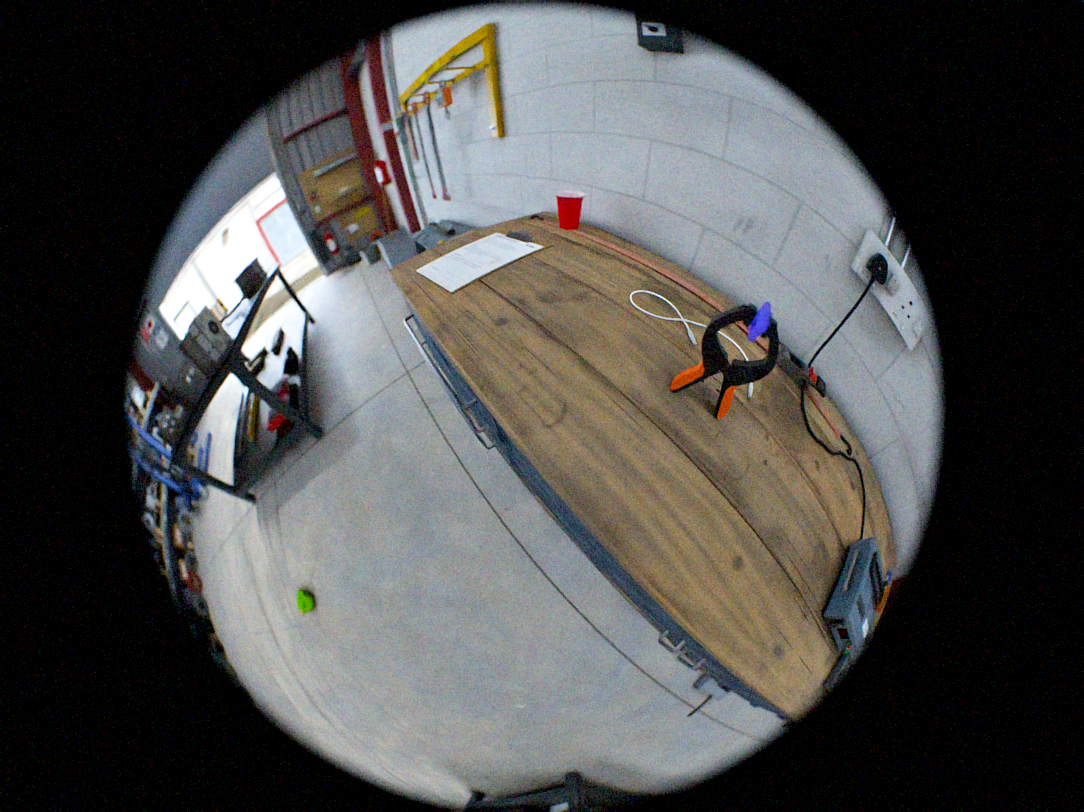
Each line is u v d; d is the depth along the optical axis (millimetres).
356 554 937
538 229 666
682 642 294
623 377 358
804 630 105
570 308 442
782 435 289
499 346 399
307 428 1170
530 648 739
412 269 582
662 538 243
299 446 1258
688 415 320
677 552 232
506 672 670
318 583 816
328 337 1833
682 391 341
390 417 1341
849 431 264
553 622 802
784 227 241
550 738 419
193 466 451
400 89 503
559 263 535
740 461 278
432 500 1097
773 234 277
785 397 325
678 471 282
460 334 420
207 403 487
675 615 194
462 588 888
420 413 1345
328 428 1322
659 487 274
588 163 514
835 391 305
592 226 677
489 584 899
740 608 175
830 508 203
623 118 311
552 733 442
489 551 976
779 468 262
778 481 253
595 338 400
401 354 1598
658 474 282
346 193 1968
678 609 195
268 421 1021
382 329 1772
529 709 545
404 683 579
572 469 293
